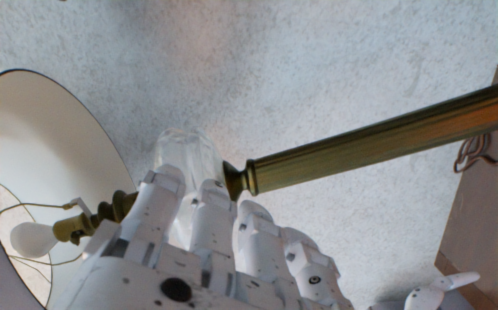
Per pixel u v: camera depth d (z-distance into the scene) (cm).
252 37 49.6
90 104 59.4
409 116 32.1
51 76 57.0
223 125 59.1
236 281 6.8
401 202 65.1
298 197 67.2
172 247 6.6
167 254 6.0
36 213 67.3
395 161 59.7
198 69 53.4
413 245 71.7
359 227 70.3
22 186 62.0
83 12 50.2
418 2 45.0
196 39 50.7
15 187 62.1
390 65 50.0
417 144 32.6
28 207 66.3
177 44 51.4
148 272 5.2
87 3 49.4
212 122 58.9
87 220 46.3
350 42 48.7
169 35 50.8
